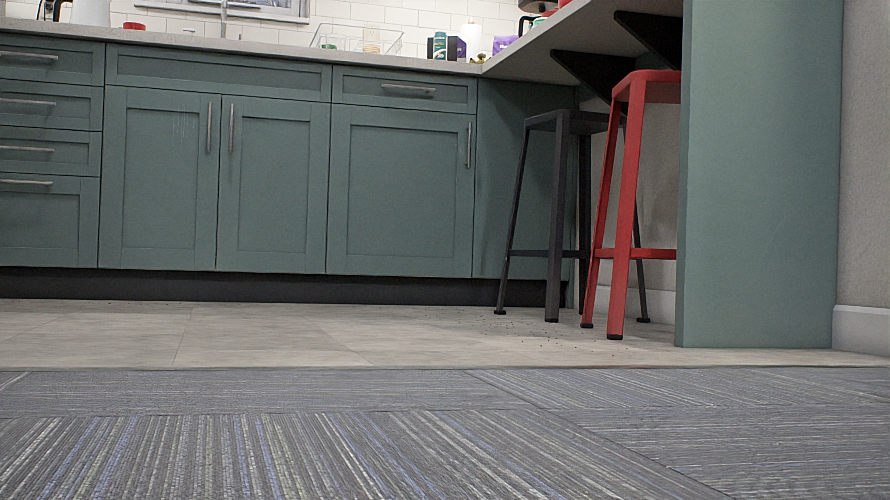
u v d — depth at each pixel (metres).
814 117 1.872
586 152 2.827
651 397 1.091
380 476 0.650
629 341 1.896
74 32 2.735
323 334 1.829
